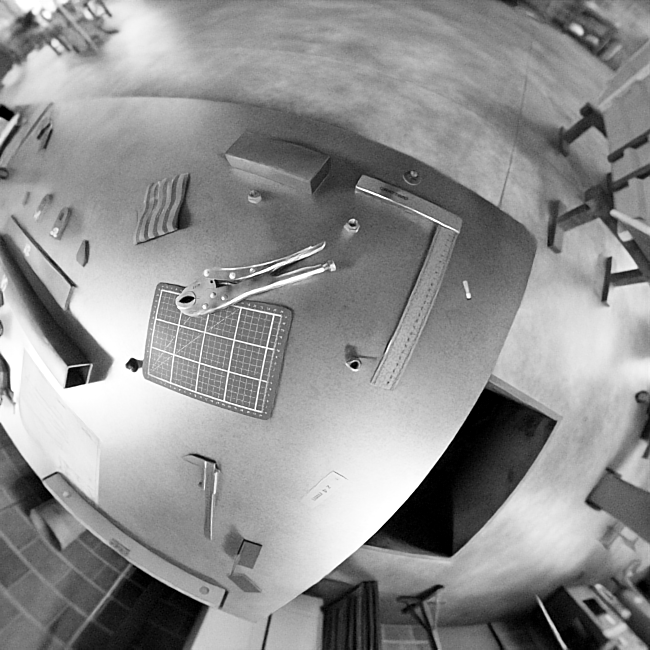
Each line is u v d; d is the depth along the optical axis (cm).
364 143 32.1
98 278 31.5
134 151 32.6
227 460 30.3
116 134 33.1
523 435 69.0
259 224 31.6
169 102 33.2
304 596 102.3
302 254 30.1
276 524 29.7
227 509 29.8
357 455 30.3
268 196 31.8
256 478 30.1
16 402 30.5
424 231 31.5
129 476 30.0
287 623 74.1
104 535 25.1
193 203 31.9
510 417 81.3
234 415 30.6
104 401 30.6
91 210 32.2
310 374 30.8
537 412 68.8
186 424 30.5
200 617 64.7
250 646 50.0
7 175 32.3
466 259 31.3
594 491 108.9
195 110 32.9
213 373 30.5
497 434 82.7
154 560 27.2
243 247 31.5
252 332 30.7
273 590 28.7
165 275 31.4
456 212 31.6
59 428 30.2
